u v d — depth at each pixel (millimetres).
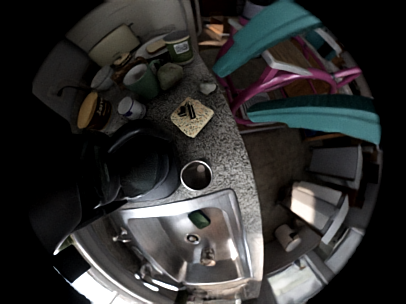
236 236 251
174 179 224
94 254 128
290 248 634
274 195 1089
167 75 209
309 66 131
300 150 1044
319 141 987
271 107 52
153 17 180
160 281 165
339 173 408
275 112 51
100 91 307
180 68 213
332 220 219
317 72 116
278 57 147
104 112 245
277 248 867
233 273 299
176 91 268
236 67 51
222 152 258
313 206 462
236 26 165
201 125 222
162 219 463
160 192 228
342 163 385
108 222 294
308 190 626
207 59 1157
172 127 269
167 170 222
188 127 223
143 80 189
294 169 1057
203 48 1164
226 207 255
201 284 264
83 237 136
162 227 464
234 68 50
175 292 265
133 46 259
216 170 259
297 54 134
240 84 1121
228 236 432
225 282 251
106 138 94
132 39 215
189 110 209
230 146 256
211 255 377
